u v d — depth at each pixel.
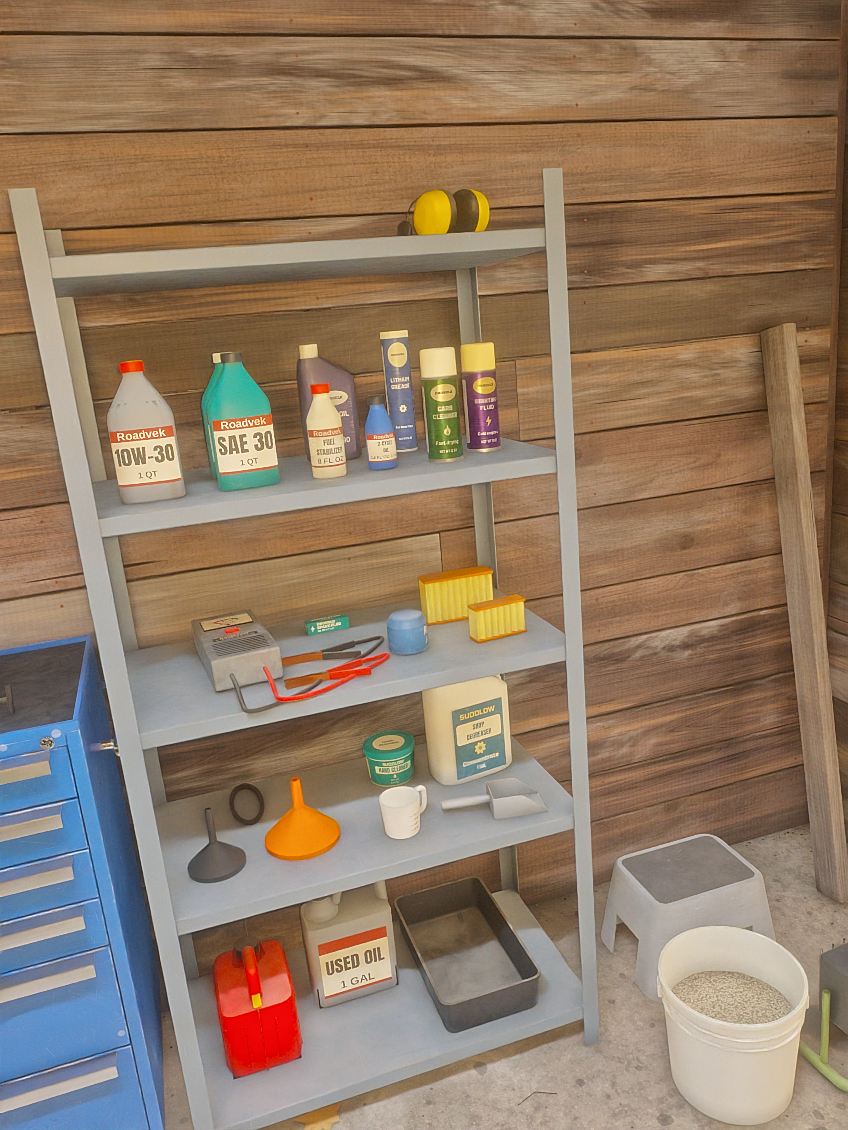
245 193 1.741
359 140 1.785
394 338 1.715
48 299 1.248
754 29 1.994
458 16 1.790
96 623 1.370
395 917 2.233
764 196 2.099
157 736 1.445
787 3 2.005
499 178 1.891
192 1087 1.610
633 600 2.241
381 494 1.471
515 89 1.859
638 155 1.976
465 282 1.884
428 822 1.766
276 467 1.511
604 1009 1.986
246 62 1.688
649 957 1.999
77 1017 1.498
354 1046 1.817
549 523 2.115
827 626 2.578
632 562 2.214
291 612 1.966
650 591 2.251
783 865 2.431
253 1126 1.675
